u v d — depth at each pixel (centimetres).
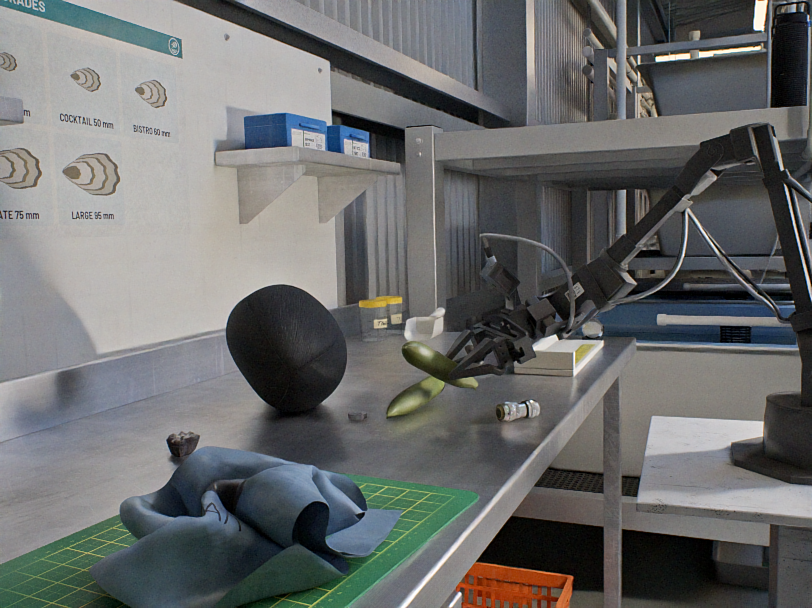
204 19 161.7
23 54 120.9
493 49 384.3
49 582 61.9
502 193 389.5
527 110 373.8
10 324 119.5
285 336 113.0
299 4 198.7
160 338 150.6
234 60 171.5
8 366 119.2
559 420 110.5
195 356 143.6
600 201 530.2
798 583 101.1
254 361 113.7
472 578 265.8
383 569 62.8
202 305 162.4
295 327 114.1
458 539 69.4
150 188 147.4
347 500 63.7
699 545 288.3
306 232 201.1
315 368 114.0
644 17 1042.9
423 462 92.3
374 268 278.4
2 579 62.7
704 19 1162.4
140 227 145.1
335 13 248.3
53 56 126.2
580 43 633.0
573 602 247.2
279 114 163.6
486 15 384.1
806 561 100.6
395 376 146.5
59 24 127.2
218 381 145.9
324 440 103.0
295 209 196.0
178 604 55.5
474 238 382.9
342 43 220.5
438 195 230.2
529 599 199.1
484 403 122.3
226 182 169.4
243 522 58.4
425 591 61.5
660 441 115.4
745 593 250.4
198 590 56.7
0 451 101.5
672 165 281.1
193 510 65.5
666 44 505.8
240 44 173.4
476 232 389.7
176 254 154.6
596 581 261.3
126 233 141.8
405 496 79.8
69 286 129.9
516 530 306.8
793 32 315.3
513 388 133.0
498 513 80.3
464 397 127.0
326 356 115.6
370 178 200.2
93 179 134.4
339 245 253.4
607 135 207.8
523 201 344.3
